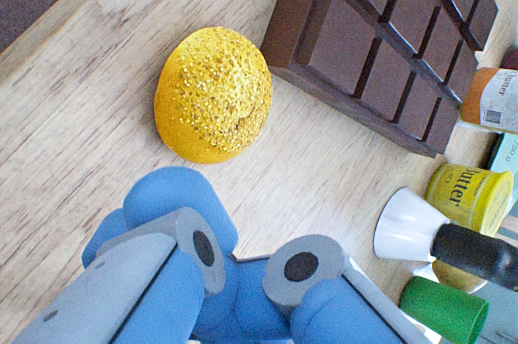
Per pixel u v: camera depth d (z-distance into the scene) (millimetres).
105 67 208
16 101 184
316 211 382
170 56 221
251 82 229
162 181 106
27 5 439
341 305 88
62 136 203
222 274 101
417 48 347
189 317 78
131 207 106
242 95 226
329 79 277
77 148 210
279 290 100
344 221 424
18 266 206
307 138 340
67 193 213
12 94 183
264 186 320
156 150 243
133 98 223
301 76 270
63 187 210
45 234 211
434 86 414
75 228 221
